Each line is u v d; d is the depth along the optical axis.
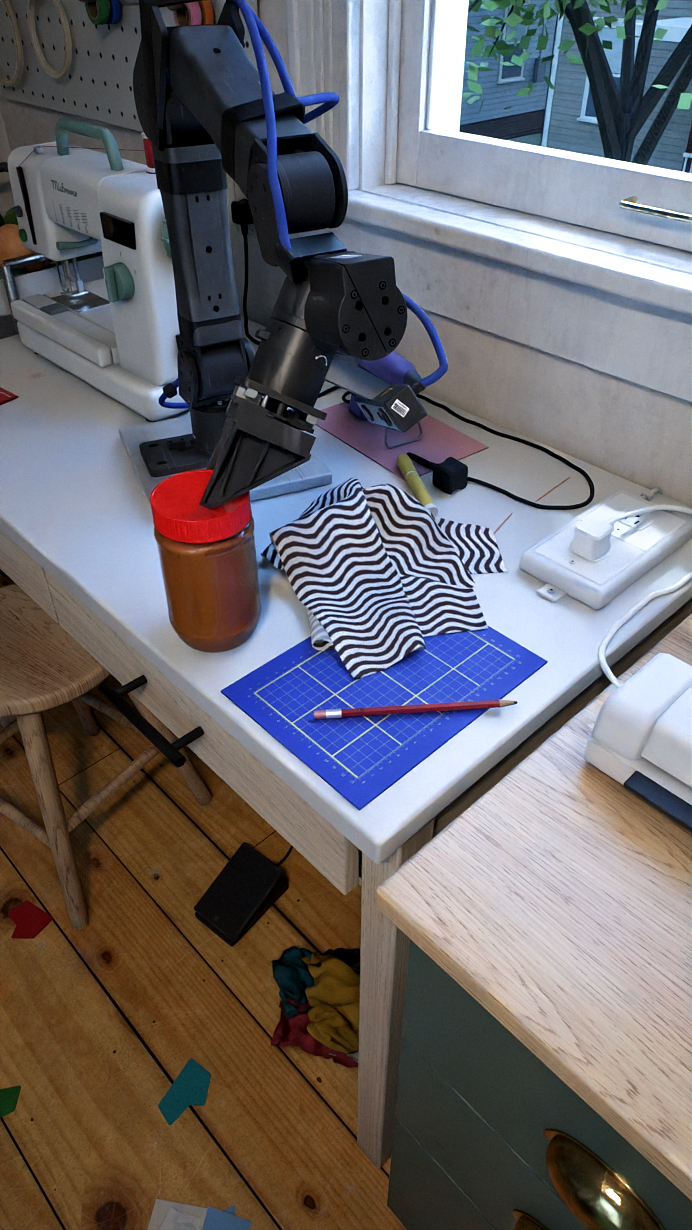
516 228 1.013
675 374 0.927
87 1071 1.207
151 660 0.796
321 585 0.837
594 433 1.061
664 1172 0.481
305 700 0.725
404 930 0.596
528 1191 0.672
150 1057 1.222
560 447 1.110
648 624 0.817
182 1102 1.173
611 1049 0.516
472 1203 0.785
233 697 0.727
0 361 1.298
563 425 1.090
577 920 0.583
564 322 1.001
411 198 1.125
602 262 0.909
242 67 0.706
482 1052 0.619
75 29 1.448
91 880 1.449
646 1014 0.532
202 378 0.926
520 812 0.654
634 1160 0.524
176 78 0.727
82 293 1.275
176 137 0.810
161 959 1.338
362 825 0.626
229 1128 1.149
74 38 1.462
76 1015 1.269
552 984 0.547
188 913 1.400
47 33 1.515
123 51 1.379
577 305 0.978
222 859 1.482
